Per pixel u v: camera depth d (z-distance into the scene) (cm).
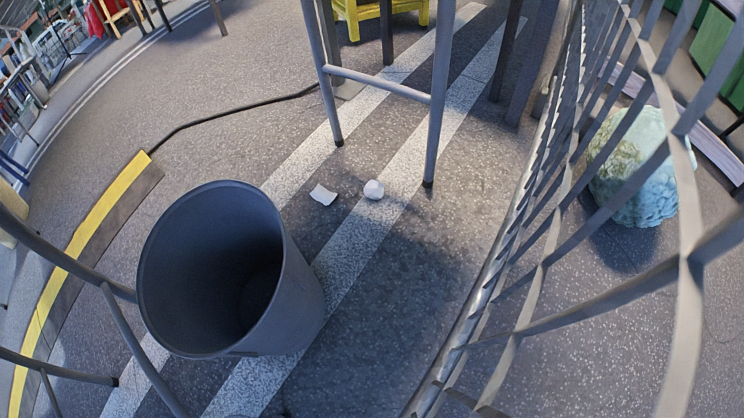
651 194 37.4
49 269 54.1
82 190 73.5
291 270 32.0
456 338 34.4
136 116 94.7
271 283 54.3
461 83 87.3
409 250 57.7
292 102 85.7
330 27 70.5
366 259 56.9
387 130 76.2
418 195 64.6
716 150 57.9
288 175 69.4
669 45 6.8
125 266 56.4
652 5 8.3
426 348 47.1
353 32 98.7
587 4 39.6
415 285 53.7
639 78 71.2
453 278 54.0
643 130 37.4
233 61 107.4
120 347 44.4
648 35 9.8
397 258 56.8
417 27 112.3
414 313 50.8
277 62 101.7
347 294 53.2
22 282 49.1
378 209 63.0
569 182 19.3
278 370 45.2
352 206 63.8
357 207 63.5
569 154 21.1
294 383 44.0
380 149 72.6
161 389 22.1
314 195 65.4
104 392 36.8
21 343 33.9
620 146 41.7
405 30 110.7
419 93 46.1
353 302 52.4
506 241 41.4
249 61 105.2
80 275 24.9
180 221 35.7
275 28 123.3
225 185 35.7
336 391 43.4
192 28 149.9
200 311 38.9
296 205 64.6
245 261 51.5
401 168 68.9
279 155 73.4
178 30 155.4
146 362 23.9
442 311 50.7
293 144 75.3
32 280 50.5
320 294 48.6
